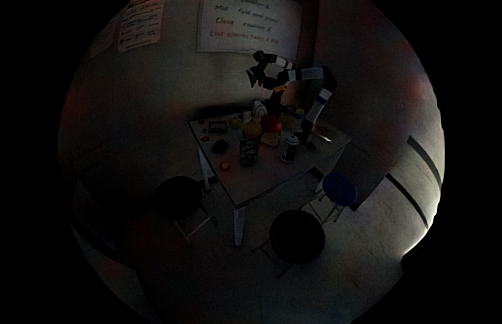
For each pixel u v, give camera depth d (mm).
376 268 596
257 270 782
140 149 779
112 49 303
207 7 467
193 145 1035
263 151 682
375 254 733
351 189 872
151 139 799
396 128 672
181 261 753
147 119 712
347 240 938
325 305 476
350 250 850
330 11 666
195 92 809
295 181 1534
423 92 576
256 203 1270
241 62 848
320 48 1013
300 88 1322
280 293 630
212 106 941
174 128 865
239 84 951
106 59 312
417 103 403
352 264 731
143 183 923
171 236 896
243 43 750
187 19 476
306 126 706
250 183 514
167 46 529
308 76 572
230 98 983
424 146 851
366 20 430
